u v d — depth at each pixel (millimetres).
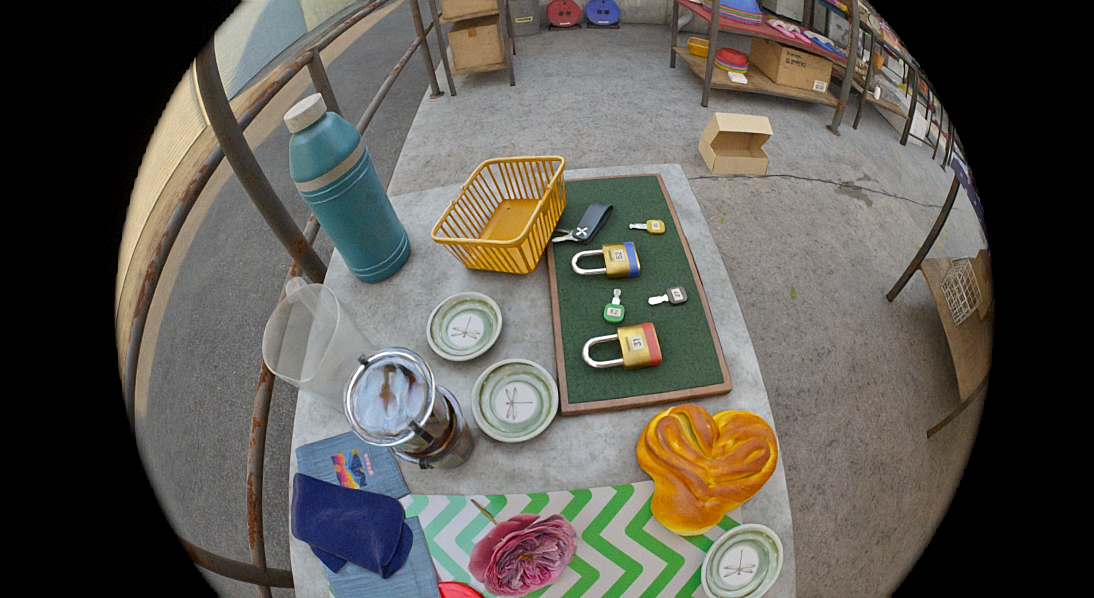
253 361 1146
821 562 673
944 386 836
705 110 1739
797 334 1050
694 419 367
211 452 940
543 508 372
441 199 634
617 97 1827
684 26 2411
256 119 2658
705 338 447
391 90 2200
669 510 331
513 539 293
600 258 521
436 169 1590
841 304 1088
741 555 313
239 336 1214
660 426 374
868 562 609
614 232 544
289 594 690
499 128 1724
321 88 811
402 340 492
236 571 320
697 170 1467
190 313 1328
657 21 2625
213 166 437
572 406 419
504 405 429
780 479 358
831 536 709
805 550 709
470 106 1887
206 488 852
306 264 675
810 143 1595
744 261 1208
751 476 332
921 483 680
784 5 2315
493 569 281
